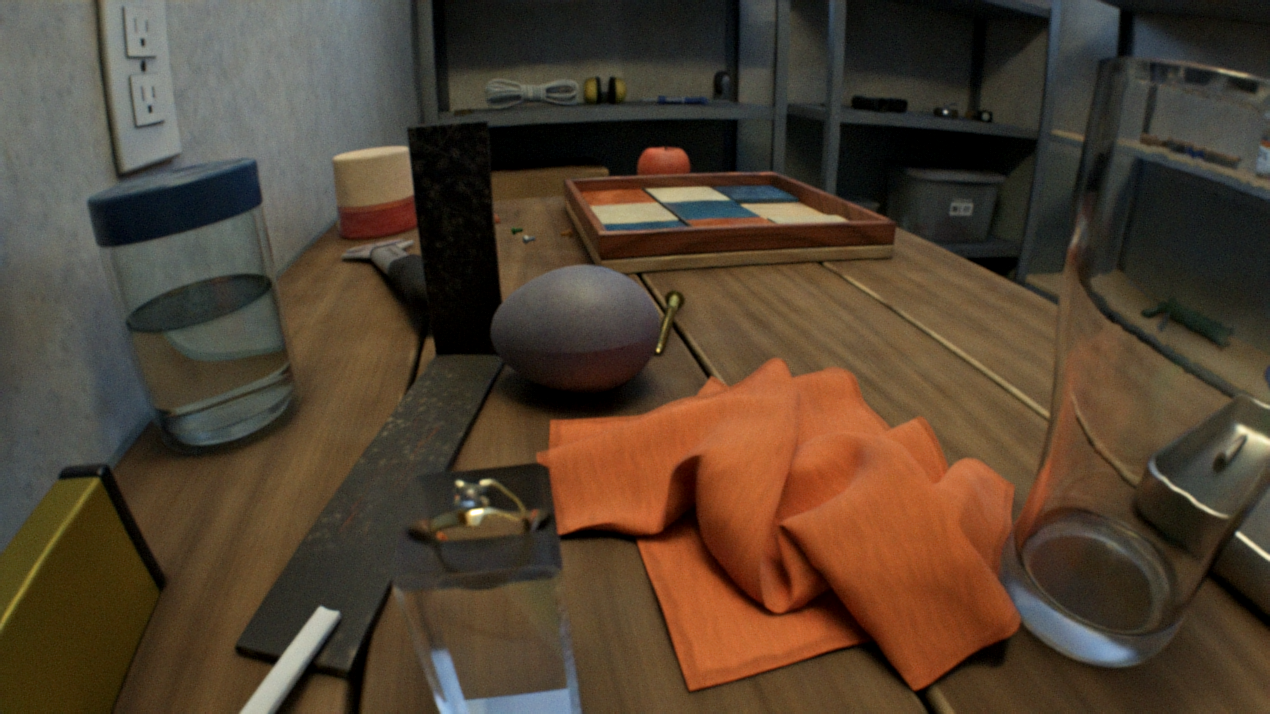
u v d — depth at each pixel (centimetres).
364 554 18.4
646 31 178.3
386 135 101.5
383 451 23.8
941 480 20.7
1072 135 133.6
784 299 40.1
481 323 31.1
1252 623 13.0
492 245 29.2
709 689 14.5
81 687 10.8
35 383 18.0
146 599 15.1
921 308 38.7
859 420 25.9
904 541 15.2
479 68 173.0
